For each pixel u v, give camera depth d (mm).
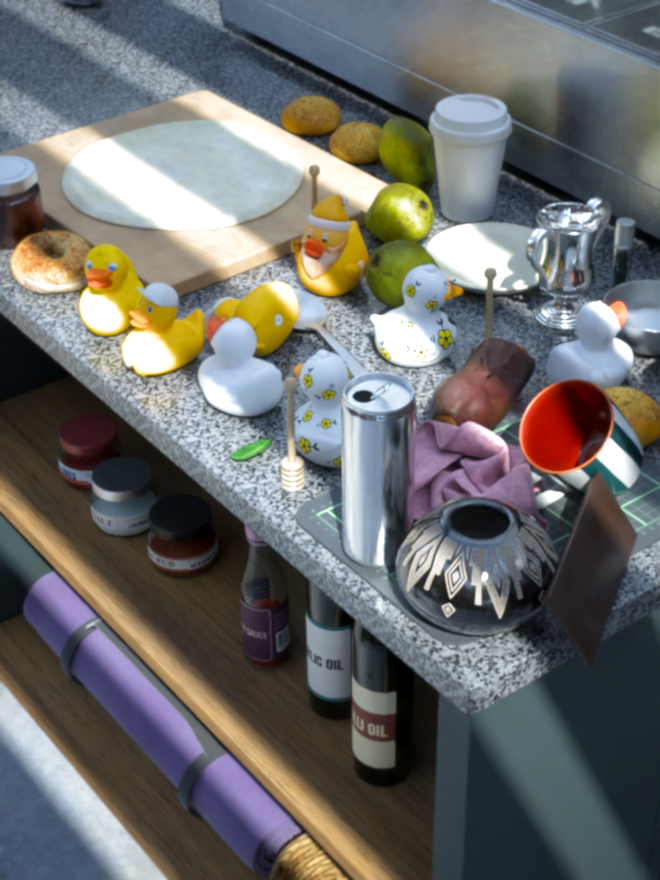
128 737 2229
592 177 1774
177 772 2088
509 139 1865
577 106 1753
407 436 1231
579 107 1751
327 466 1413
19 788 2341
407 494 1264
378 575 1294
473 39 1854
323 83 2135
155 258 1701
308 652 1691
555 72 1762
